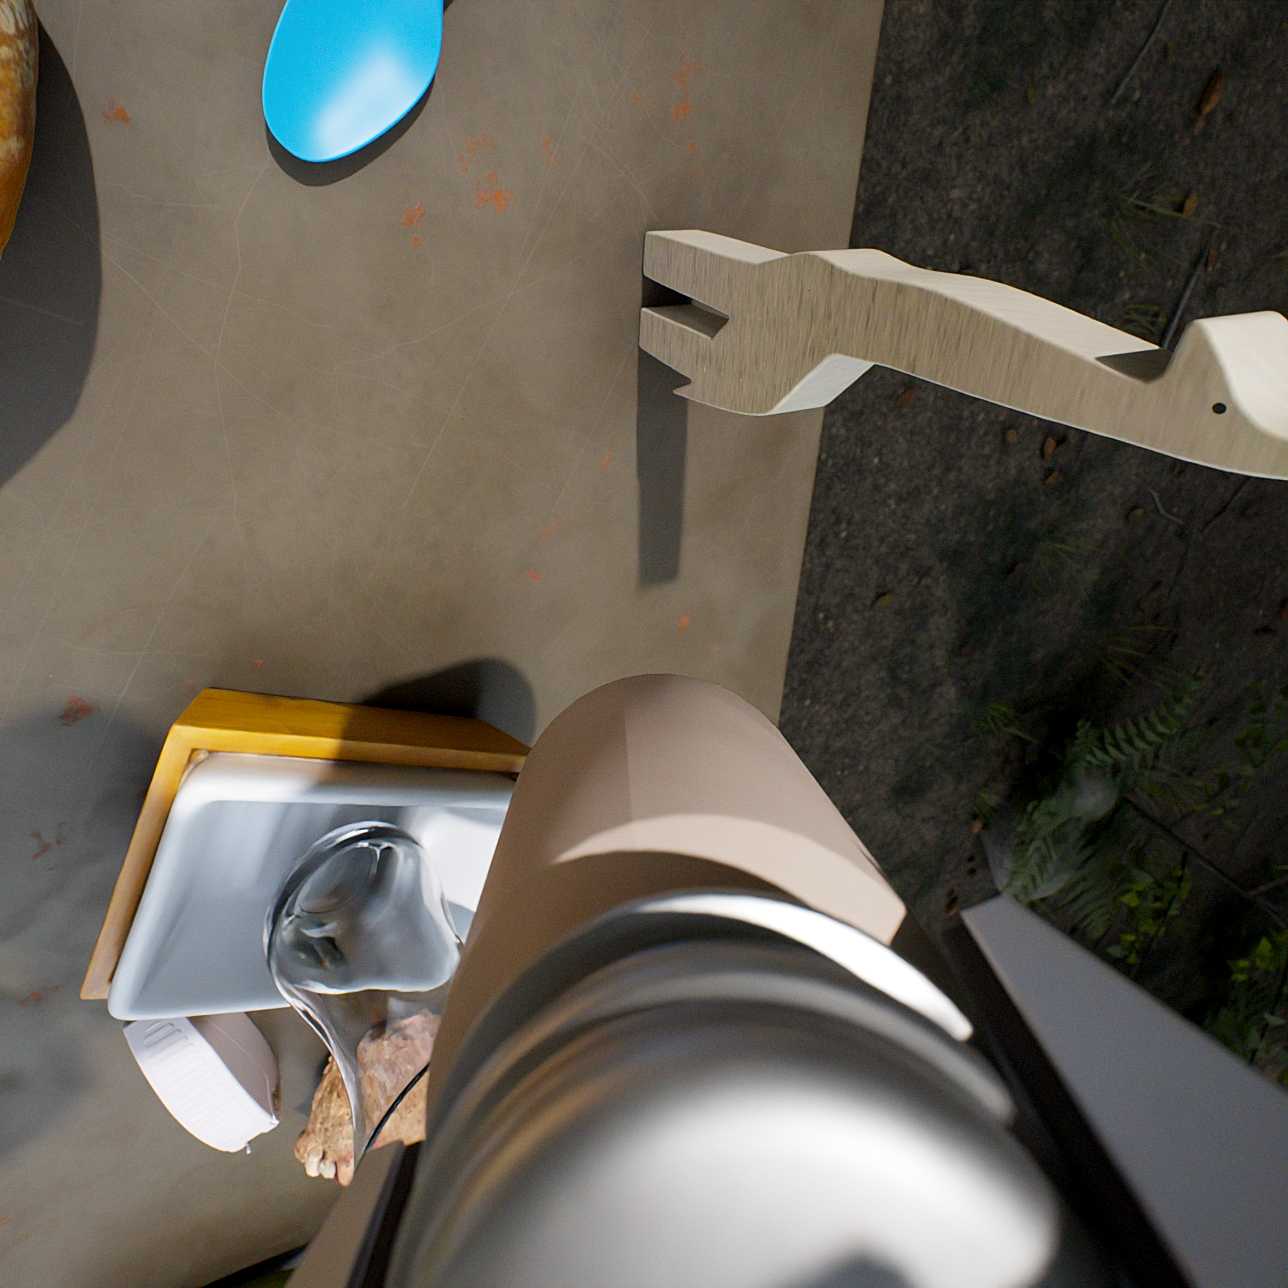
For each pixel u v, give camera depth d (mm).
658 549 295
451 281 218
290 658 245
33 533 198
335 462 225
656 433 272
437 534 250
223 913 242
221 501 216
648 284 246
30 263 175
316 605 242
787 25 230
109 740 230
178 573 219
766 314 189
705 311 244
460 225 213
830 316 168
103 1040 276
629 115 221
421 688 273
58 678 216
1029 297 142
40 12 159
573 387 249
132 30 166
